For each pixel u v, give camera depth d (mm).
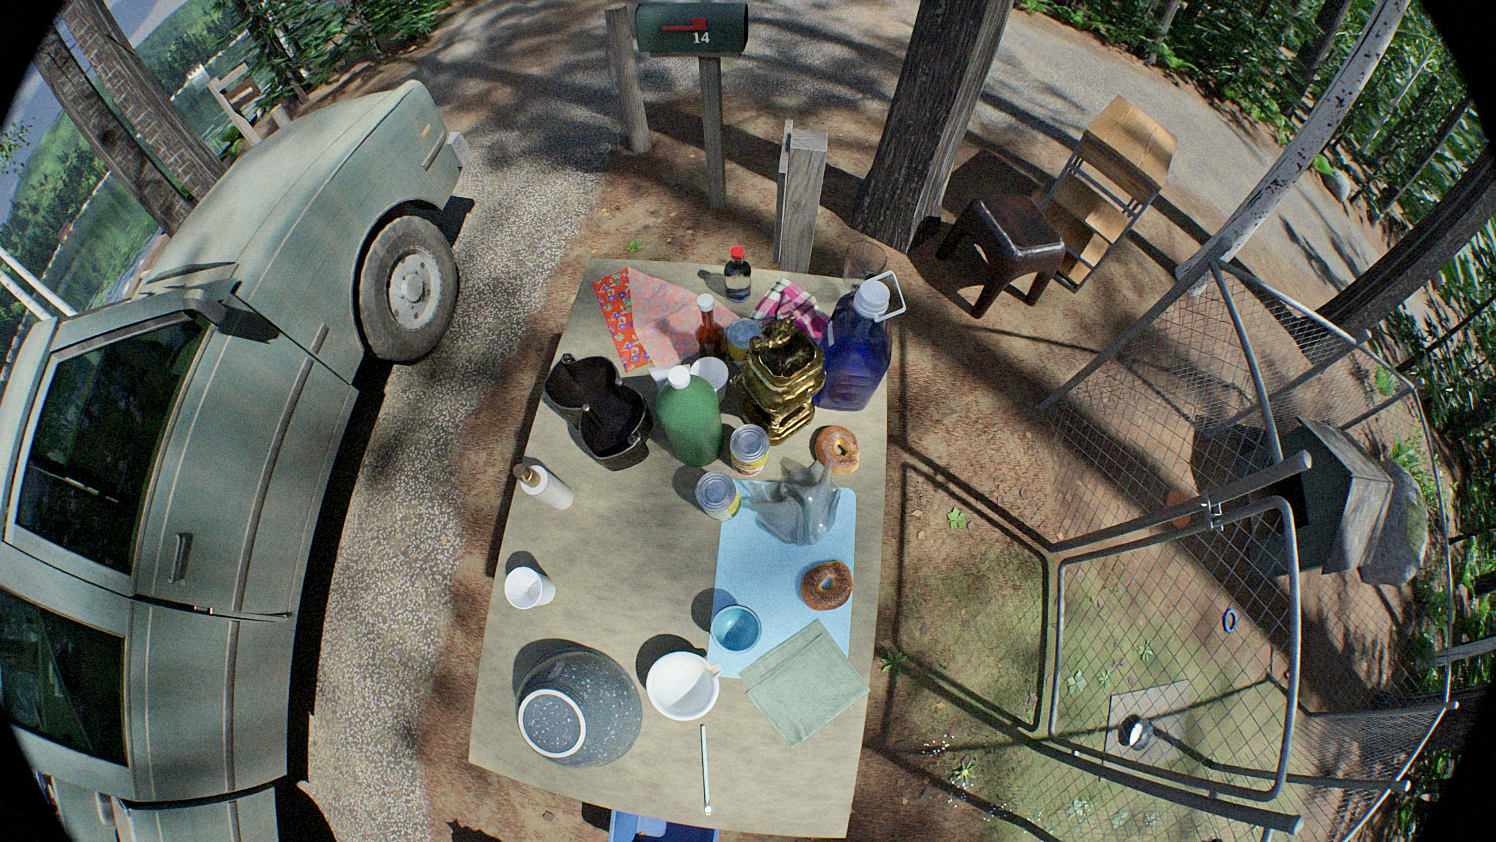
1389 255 1131
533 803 1418
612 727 663
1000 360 2237
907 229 2387
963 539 1881
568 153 2960
